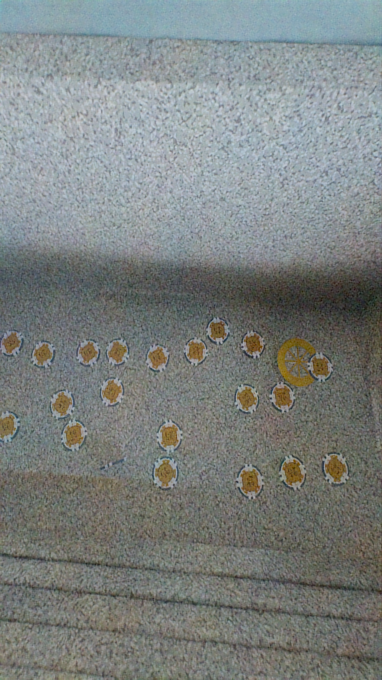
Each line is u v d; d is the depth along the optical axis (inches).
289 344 19.94
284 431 18.48
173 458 18.13
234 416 18.77
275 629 12.96
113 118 11.27
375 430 18.41
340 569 15.84
